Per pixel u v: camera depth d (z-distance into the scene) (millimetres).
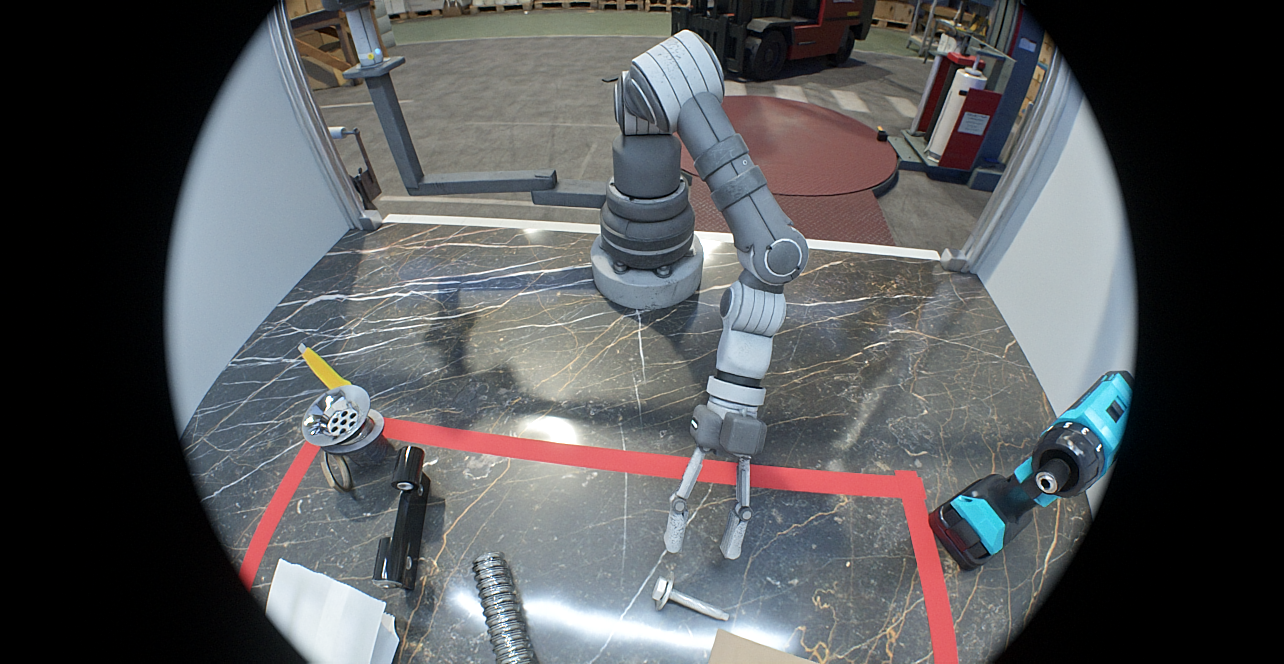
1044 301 505
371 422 422
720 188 297
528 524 393
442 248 705
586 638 326
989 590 336
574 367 527
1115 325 380
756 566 367
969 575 348
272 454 432
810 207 2130
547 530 390
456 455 442
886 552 370
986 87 2241
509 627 308
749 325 322
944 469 426
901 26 6736
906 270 664
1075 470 222
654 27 5803
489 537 383
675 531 327
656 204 515
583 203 595
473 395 497
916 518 391
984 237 610
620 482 424
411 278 650
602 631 330
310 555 359
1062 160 469
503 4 7123
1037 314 517
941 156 2424
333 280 648
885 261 680
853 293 624
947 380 509
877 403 488
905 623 326
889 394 497
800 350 546
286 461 427
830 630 327
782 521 395
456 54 4905
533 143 2861
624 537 386
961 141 2330
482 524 392
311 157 641
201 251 465
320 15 3593
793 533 387
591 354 542
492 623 310
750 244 302
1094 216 416
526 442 454
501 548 377
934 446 446
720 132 288
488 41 5373
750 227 298
